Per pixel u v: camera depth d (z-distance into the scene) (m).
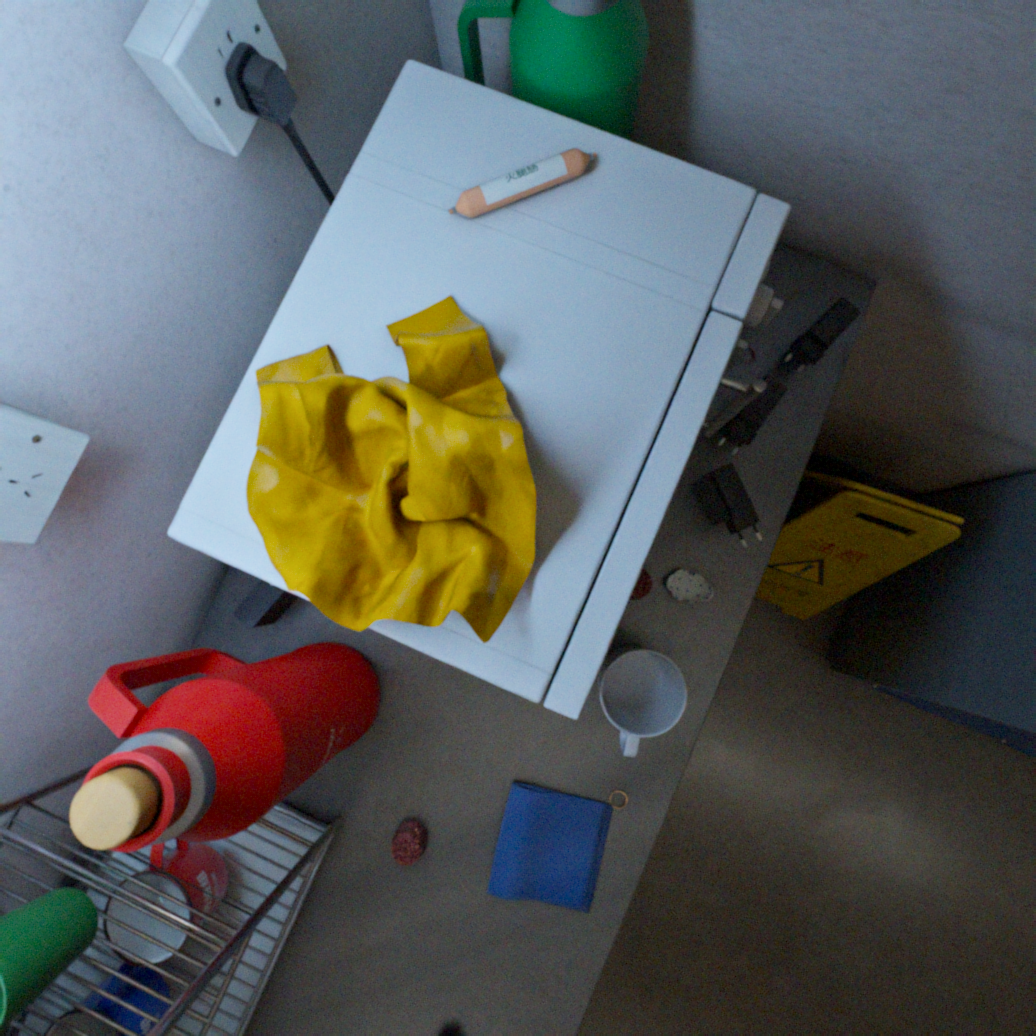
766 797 1.507
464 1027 0.683
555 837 0.697
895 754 1.511
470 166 0.513
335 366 0.492
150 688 0.717
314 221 0.644
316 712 0.536
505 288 0.500
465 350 0.451
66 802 0.650
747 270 0.499
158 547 0.622
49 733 0.578
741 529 0.669
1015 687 0.924
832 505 1.025
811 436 0.752
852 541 1.110
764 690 1.537
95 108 0.377
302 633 0.739
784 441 0.752
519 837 0.684
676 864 1.494
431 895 0.700
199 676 0.736
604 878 0.698
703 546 0.739
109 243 0.425
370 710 0.694
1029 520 1.042
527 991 0.686
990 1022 1.434
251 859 0.706
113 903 0.595
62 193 0.380
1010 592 1.015
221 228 0.521
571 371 0.490
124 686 0.467
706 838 1.499
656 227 0.503
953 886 1.472
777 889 1.481
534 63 0.510
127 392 0.497
